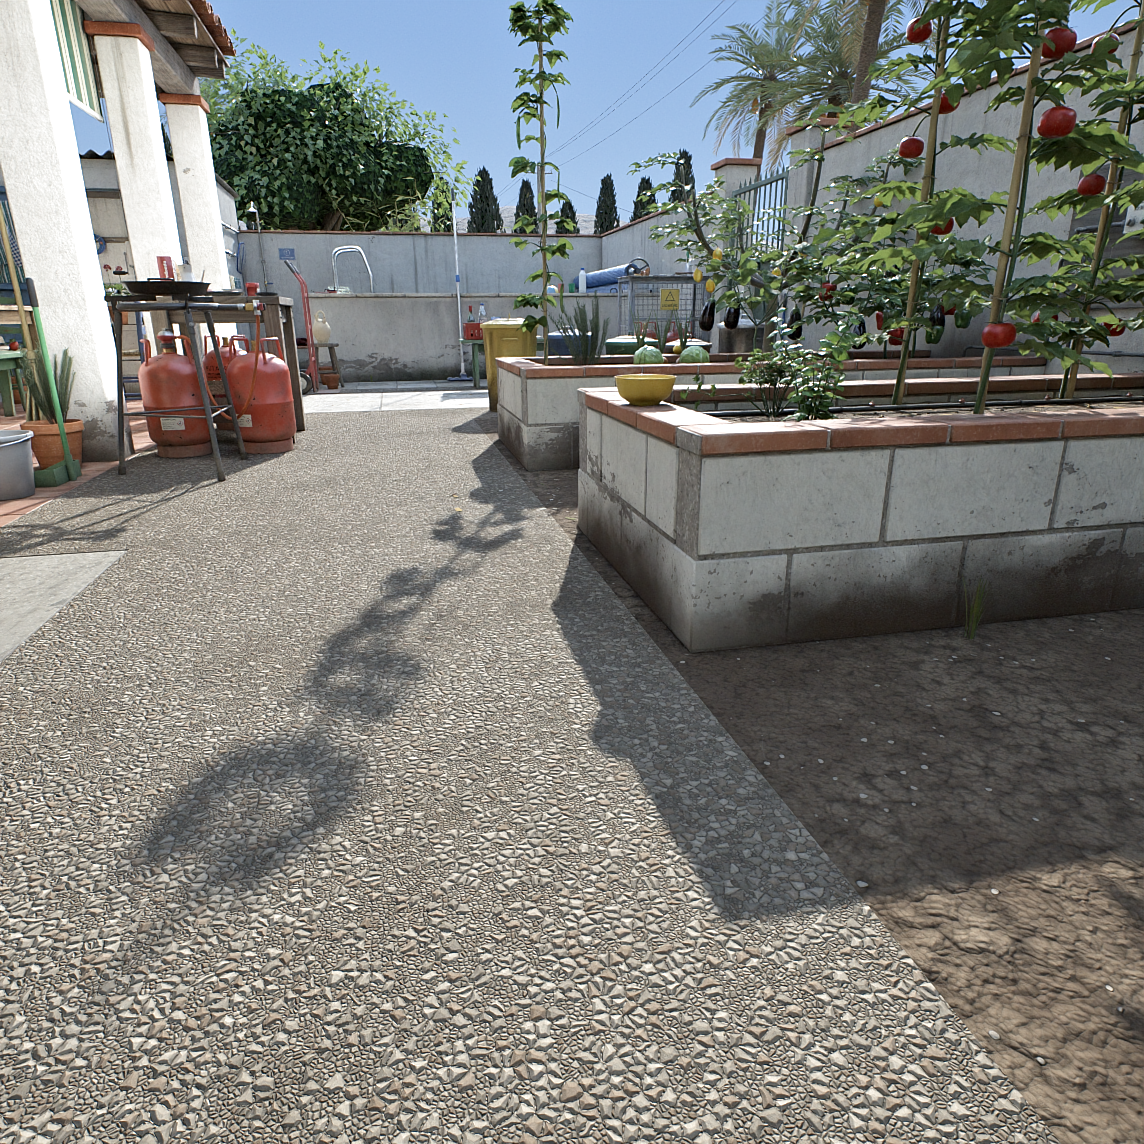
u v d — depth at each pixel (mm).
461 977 791
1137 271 3266
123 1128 646
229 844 995
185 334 4396
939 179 4415
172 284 3098
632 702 1352
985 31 1899
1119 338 3396
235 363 3768
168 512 2724
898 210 4789
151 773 1153
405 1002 763
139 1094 675
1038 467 1581
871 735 1240
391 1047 716
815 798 1079
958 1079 681
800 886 913
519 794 1094
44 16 3260
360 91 17195
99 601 1864
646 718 1298
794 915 869
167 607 1821
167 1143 634
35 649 1594
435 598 1864
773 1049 711
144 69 4640
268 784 1123
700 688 1401
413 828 1023
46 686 1431
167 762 1182
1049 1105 658
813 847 980
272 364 3798
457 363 8458
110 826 1033
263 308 3354
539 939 839
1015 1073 686
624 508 1931
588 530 2336
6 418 5434
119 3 4336
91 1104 666
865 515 1530
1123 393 2612
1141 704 1330
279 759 1187
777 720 1288
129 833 1019
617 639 1617
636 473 1806
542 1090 675
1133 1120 645
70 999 770
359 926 859
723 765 1160
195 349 3136
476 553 2217
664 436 1574
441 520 2583
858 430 1462
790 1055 705
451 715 1314
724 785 1111
